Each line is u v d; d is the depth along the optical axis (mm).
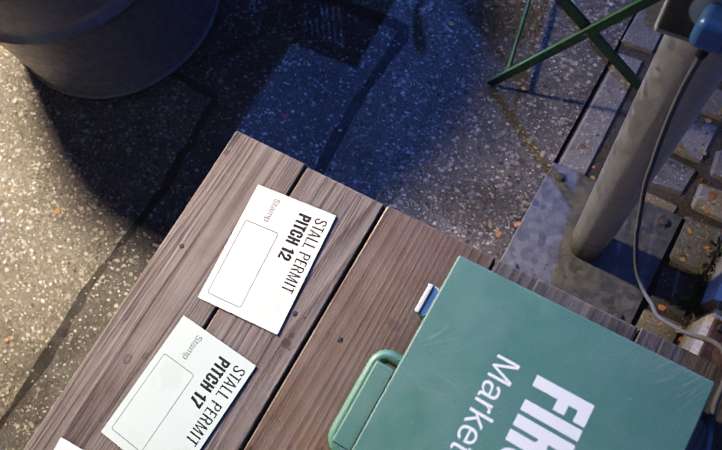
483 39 1626
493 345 554
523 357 546
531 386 538
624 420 518
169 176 1661
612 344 537
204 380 691
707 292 1318
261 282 715
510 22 1627
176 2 1626
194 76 1746
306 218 729
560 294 655
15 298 1630
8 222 1704
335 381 668
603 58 1552
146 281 741
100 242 1637
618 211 1087
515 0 1644
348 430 558
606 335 540
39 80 1834
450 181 1523
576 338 544
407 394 554
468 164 1528
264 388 679
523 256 1431
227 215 749
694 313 1339
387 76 1641
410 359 562
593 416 523
